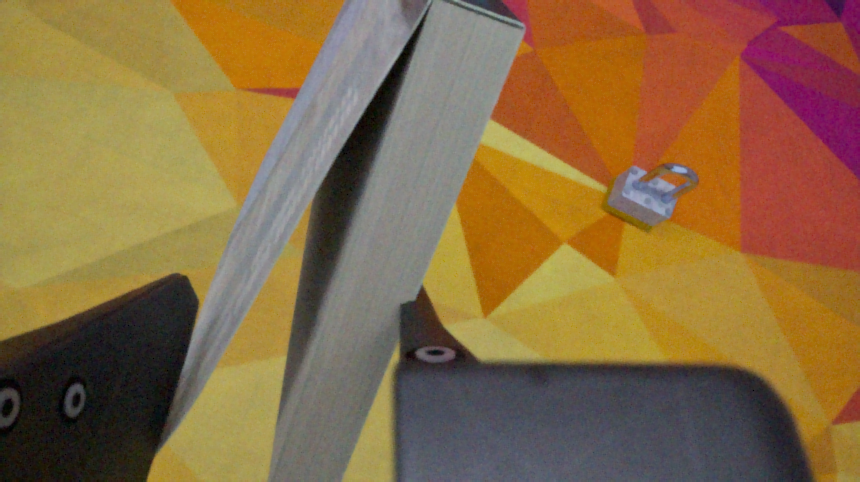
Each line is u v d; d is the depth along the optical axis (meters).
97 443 0.112
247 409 0.445
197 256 0.460
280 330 0.460
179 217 0.463
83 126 0.463
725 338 0.522
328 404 0.134
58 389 0.100
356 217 0.118
